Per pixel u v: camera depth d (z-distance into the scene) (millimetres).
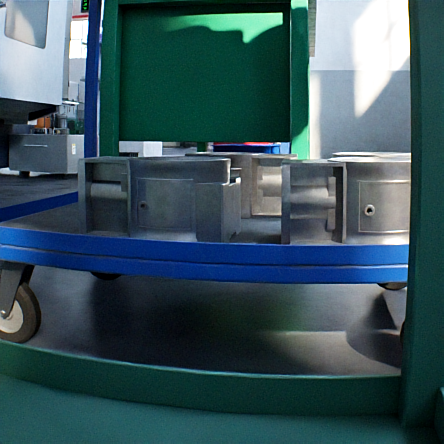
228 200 791
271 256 660
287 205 755
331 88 7657
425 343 322
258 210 1067
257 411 351
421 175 327
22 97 3272
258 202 1065
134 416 335
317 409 348
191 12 1567
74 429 303
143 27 1577
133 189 775
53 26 3709
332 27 7695
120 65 1577
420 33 331
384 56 7618
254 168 1060
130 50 1577
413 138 347
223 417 344
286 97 1534
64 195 1147
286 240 753
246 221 997
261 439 313
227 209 783
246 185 1043
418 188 329
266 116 1536
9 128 4020
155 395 358
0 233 690
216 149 2094
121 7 1564
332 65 7670
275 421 340
